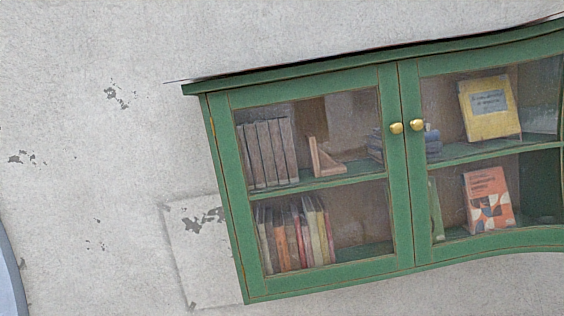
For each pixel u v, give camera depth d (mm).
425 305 1179
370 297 1159
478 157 859
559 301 1189
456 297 1179
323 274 900
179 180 1043
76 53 954
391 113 824
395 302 1169
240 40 972
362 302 1161
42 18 934
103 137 1006
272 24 968
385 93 814
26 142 997
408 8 977
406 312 1180
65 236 1061
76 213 1048
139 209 1055
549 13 1002
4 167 1009
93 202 1044
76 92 976
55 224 1052
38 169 1015
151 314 1131
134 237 1073
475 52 805
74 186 1031
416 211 878
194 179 1045
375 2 969
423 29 991
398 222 882
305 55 989
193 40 965
